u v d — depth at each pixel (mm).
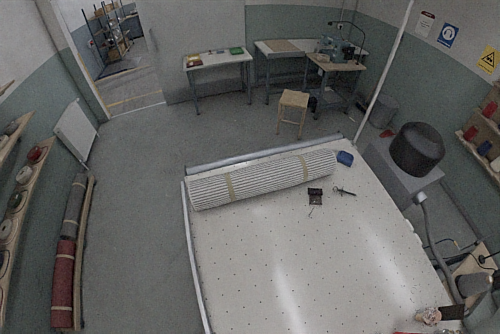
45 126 1472
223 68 2788
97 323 1106
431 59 1744
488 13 924
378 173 1243
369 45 2607
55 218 1428
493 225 1367
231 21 2270
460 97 1551
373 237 906
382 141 1263
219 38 2408
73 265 1283
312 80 3487
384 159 1162
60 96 1745
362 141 2488
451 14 1281
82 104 2238
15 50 971
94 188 1946
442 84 1720
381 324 645
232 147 2368
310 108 2903
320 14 2533
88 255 1465
